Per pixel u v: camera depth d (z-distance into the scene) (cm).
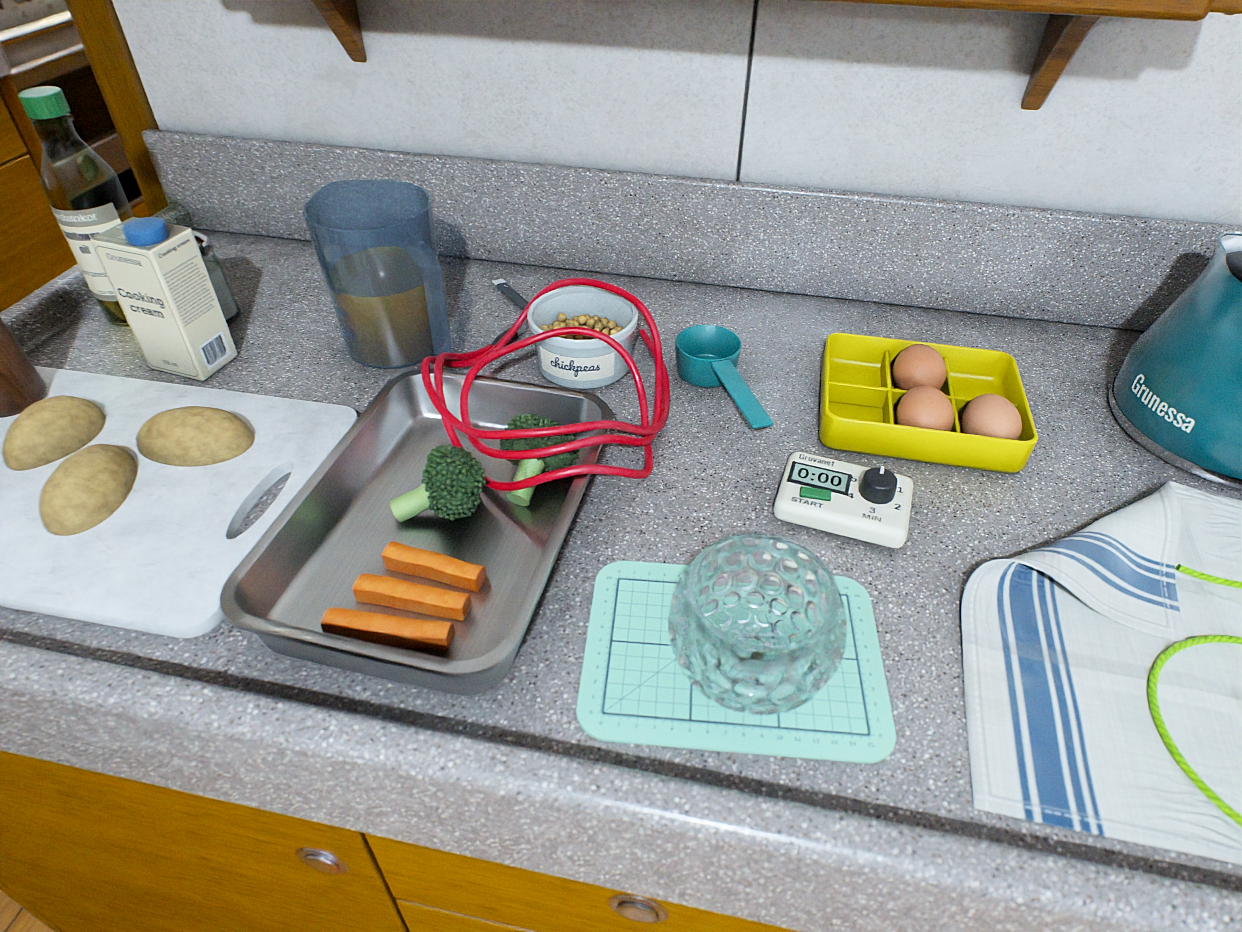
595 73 73.4
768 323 77.7
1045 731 44.6
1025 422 61.7
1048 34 62.7
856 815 38.3
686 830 38.0
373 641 48.2
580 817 39.3
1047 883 35.7
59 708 43.9
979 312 79.0
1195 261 71.7
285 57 78.4
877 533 54.1
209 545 53.3
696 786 39.1
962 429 62.1
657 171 78.1
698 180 76.6
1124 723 45.0
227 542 53.6
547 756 40.2
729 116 73.4
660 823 38.1
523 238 84.1
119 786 54.4
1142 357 63.6
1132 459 62.7
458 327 76.6
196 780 46.6
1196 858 39.5
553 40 72.3
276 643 46.2
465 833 43.5
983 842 37.3
